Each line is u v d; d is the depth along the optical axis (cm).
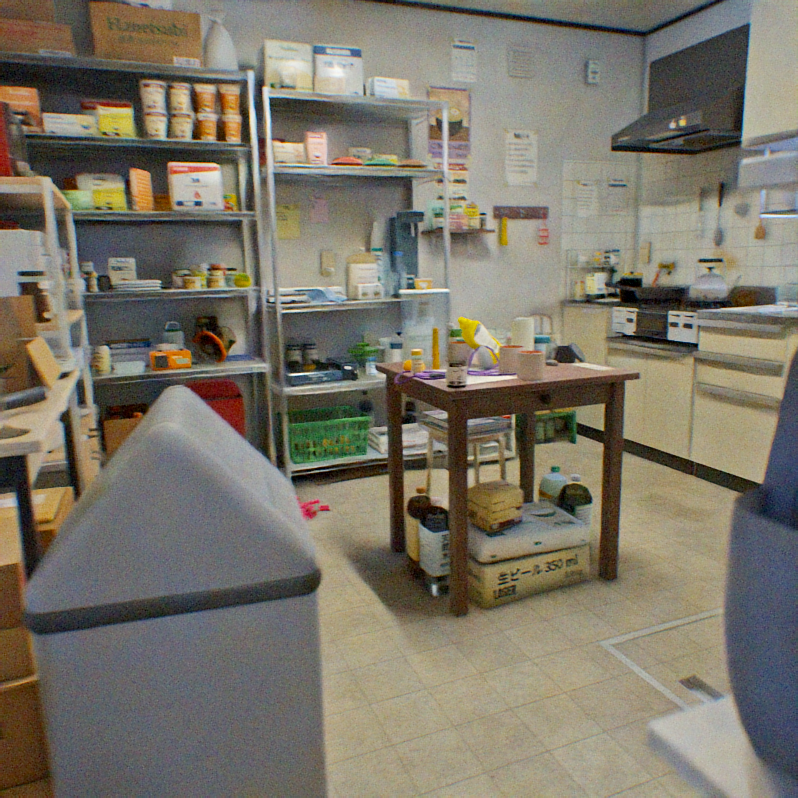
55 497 171.2
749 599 40.4
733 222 345.9
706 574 221.9
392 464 237.1
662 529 259.7
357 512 285.6
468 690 164.6
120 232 304.4
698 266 369.8
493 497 206.0
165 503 84.2
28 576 112.7
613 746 144.5
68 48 252.3
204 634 88.7
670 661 174.5
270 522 88.8
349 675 171.9
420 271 362.9
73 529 83.3
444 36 345.5
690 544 245.4
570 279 399.9
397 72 339.5
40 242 199.8
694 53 318.8
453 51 348.5
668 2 344.6
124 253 306.5
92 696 86.2
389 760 142.0
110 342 302.8
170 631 87.4
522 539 206.7
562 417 392.3
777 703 39.6
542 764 139.8
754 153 330.8
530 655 178.6
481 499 208.5
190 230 315.5
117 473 83.6
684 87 326.2
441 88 349.5
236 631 89.9
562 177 385.9
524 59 363.2
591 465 343.0
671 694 160.9
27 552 112.0
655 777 135.5
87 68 288.6
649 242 402.6
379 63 335.3
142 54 263.7
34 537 112.0
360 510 287.8
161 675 88.2
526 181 377.6
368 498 302.4
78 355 280.9
